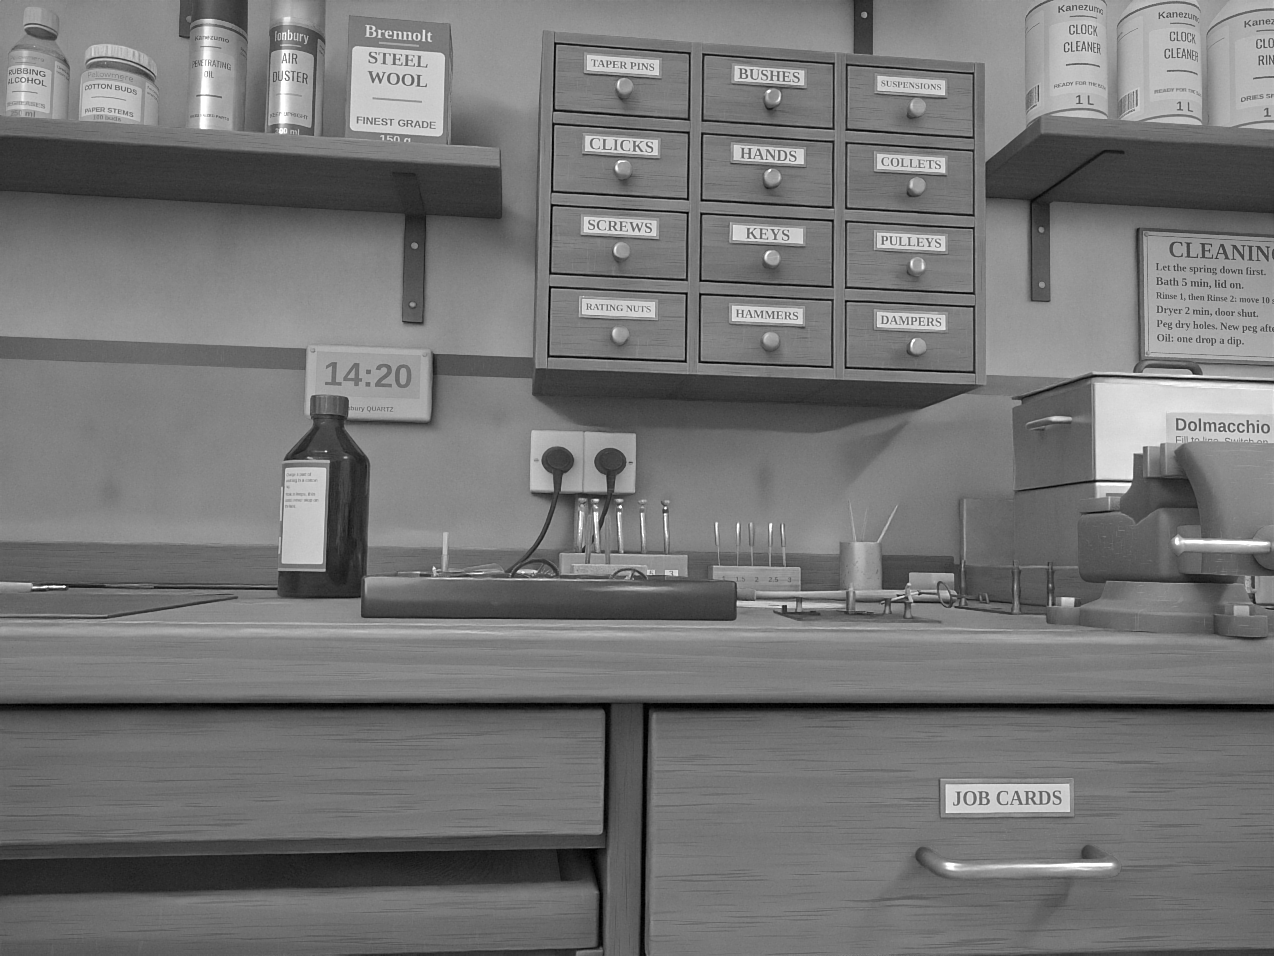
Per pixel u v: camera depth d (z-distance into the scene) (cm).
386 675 56.6
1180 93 121.2
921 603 106.9
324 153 107.1
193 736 56.6
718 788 59.7
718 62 111.7
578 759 58.9
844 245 112.0
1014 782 61.7
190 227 121.6
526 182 126.6
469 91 126.6
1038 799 61.8
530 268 126.0
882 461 129.5
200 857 76.1
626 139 109.8
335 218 123.7
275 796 56.9
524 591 67.4
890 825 60.8
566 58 109.7
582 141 109.2
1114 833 62.3
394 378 120.8
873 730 61.0
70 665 54.8
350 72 111.5
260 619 62.9
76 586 112.4
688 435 126.8
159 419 119.7
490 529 123.3
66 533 117.7
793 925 59.7
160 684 55.3
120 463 118.9
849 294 111.7
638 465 125.8
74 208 120.3
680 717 59.8
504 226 126.0
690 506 126.3
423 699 56.9
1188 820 62.9
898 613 79.7
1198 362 134.8
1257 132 116.4
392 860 75.9
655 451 126.2
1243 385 107.9
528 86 127.5
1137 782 62.7
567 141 109.2
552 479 120.6
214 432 120.3
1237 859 63.1
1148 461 67.0
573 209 108.7
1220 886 62.9
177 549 117.2
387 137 111.6
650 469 126.0
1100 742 62.6
